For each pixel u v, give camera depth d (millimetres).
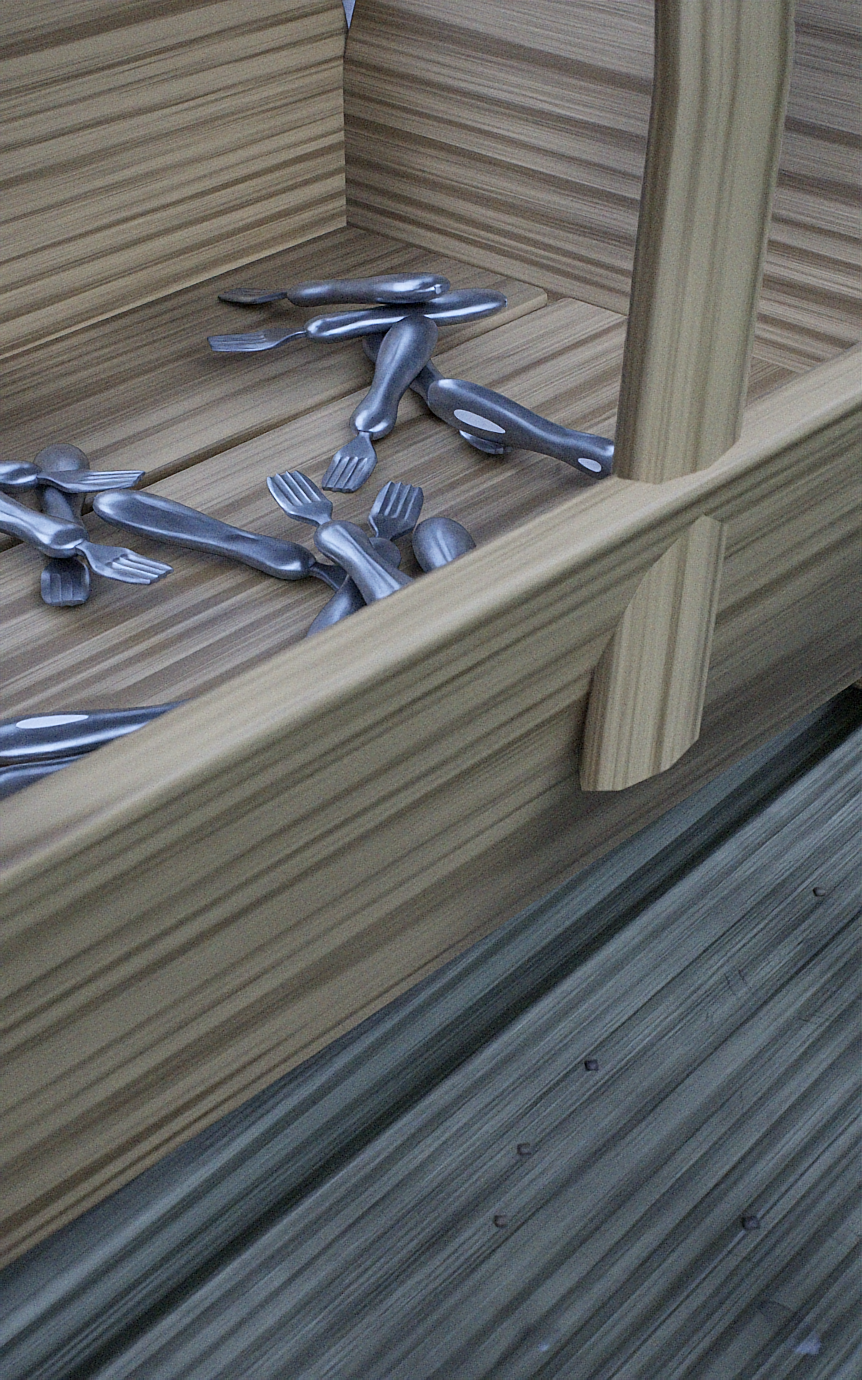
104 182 524
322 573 428
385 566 412
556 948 396
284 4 556
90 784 249
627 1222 328
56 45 513
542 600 294
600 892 403
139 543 441
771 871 395
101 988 270
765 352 511
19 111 507
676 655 325
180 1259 337
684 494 308
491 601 284
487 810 323
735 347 306
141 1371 305
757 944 379
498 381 501
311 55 562
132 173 529
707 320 299
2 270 507
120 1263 326
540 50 537
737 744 387
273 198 557
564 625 304
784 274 506
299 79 560
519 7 539
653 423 302
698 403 305
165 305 532
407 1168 336
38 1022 263
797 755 448
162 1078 298
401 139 561
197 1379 304
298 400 493
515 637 295
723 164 288
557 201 538
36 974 256
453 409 467
